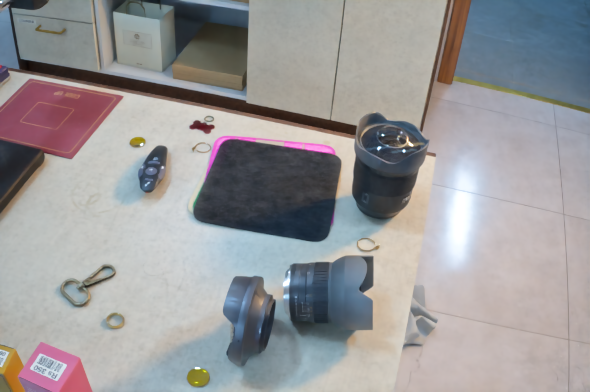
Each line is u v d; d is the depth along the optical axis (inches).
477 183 94.09
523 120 107.74
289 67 92.92
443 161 97.46
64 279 30.32
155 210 34.38
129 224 33.46
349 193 36.41
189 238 33.02
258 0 87.00
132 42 101.32
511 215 89.27
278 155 38.25
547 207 91.06
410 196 34.26
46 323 28.25
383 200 33.21
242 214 34.31
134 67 104.29
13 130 38.74
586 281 80.33
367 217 35.04
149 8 102.17
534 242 85.42
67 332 28.00
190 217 34.17
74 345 27.51
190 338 28.40
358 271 27.52
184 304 29.82
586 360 70.63
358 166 33.03
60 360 20.96
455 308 76.16
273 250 32.79
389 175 31.93
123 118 40.41
